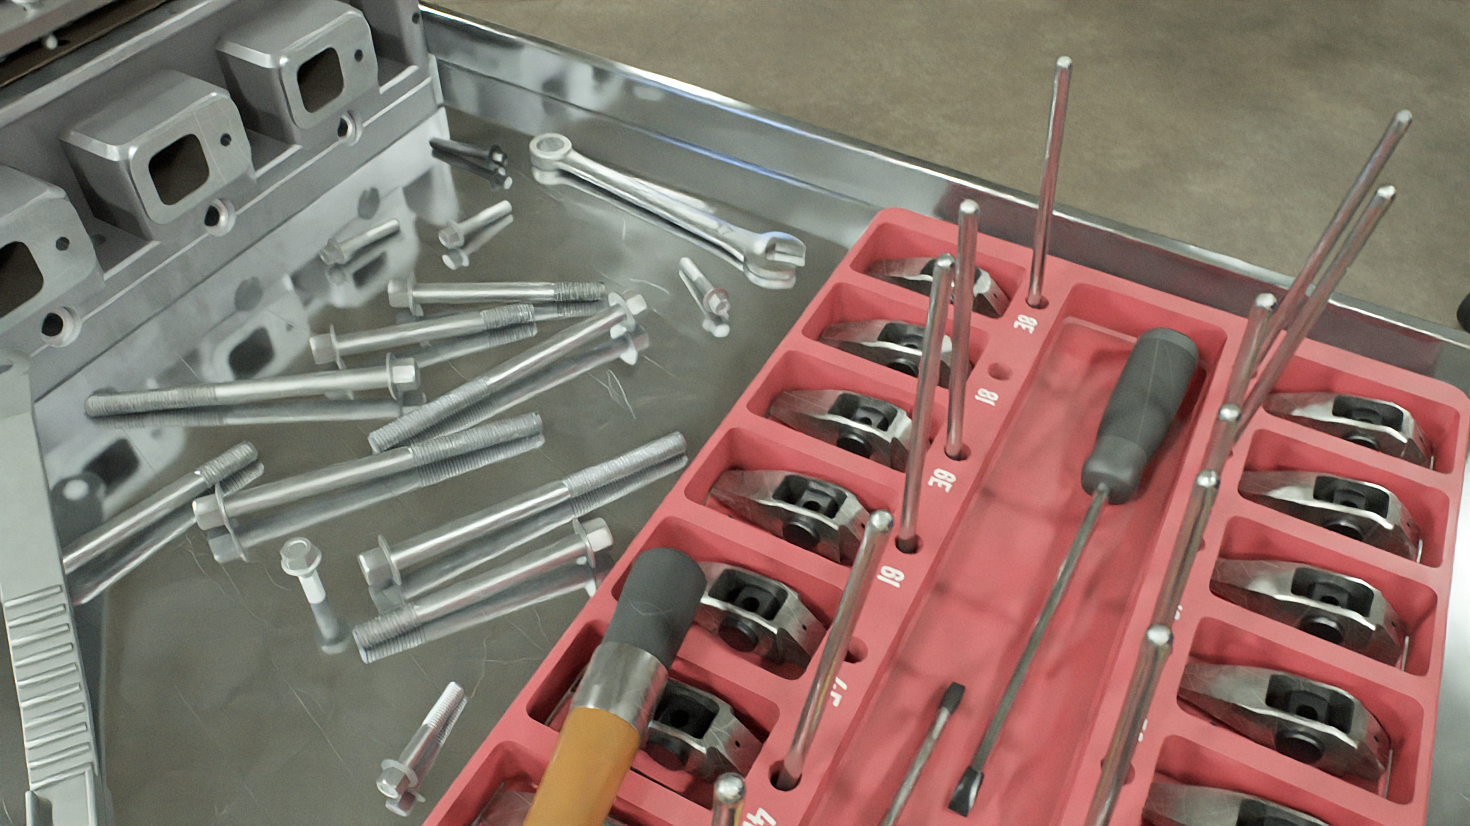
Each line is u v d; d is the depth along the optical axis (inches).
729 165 31.08
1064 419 24.14
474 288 26.38
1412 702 18.60
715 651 18.75
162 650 20.33
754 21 109.12
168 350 25.53
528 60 32.60
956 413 20.86
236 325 26.16
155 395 23.94
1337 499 22.18
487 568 21.75
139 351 25.49
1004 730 18.85
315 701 19.74
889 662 19.79
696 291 27.45
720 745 17.97
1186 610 19.58
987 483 22.86
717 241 28.45
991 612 20.75
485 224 28.76
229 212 27.46
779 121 29.79
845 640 14.71
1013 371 23.49
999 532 22.02
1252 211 90.54
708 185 30.42
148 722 19.38
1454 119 100.84
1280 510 22.32
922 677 19.79
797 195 30.23
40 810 18.12
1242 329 24.60
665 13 109.67
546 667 18.45
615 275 27.77
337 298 26.89
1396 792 18.19
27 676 19.23
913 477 19.31
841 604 14.34
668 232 28.99
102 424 23.97
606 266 27.99
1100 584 21.25
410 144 31.31
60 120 24.61
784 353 23.68
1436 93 103.79
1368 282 84.88
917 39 107.69
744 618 19.56
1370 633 19.89
